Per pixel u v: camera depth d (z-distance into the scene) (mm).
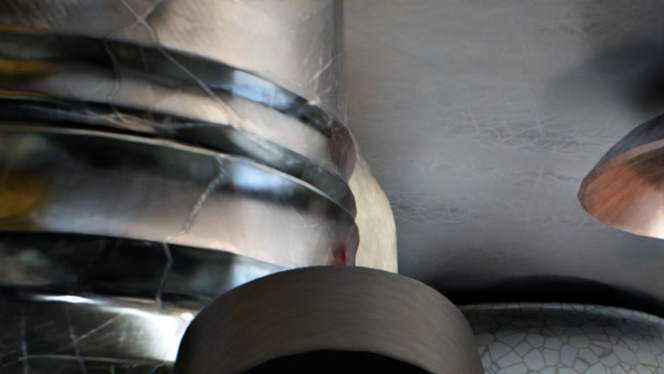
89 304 159
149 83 167
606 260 462
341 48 197
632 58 322
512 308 485
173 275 163
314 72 186
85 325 161
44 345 161
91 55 164
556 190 400
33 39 162
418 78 328
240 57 174
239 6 176
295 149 178
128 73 166
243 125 172
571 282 484
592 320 482
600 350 471
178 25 170
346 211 188
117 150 163
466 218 420
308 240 179
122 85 165
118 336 163
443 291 489
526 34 309
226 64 172
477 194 401
